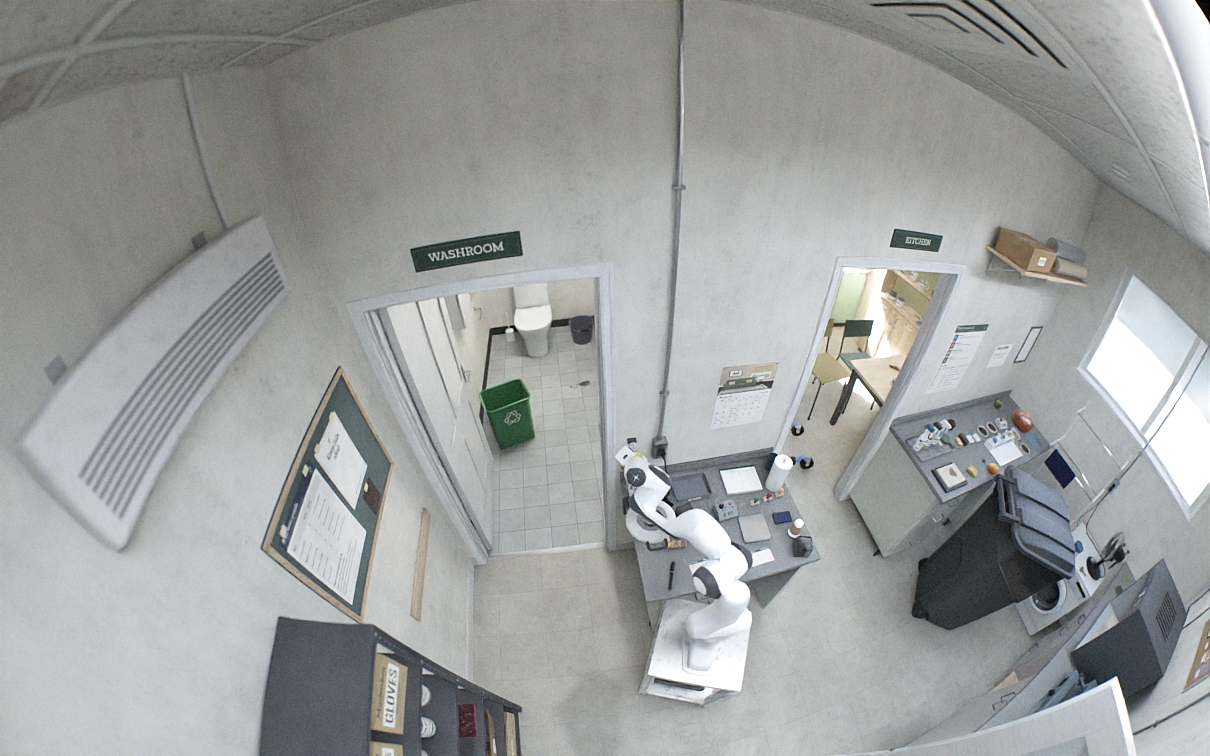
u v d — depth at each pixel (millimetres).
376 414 1598
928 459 2018
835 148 1112
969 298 1626
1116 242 1005
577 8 789
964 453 2013
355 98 856
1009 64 424
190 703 374
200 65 419
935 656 1785
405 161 1026
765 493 2046
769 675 1991
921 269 1469
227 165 658
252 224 697
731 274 1443
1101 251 1171
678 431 2001
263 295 762
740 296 1513
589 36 852
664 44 880
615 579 2597
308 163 949
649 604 2237
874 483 2489
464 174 1090
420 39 783
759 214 1284
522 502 3106
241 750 435
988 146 1025
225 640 545
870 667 1876
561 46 866
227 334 635
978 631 1793
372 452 1497
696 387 1814
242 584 659
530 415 3414
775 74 940
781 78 949
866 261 1427
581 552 2766
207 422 648
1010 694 938
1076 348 1592
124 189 353
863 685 1799
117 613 297
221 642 531
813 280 1490
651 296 1473
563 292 4667
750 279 1465
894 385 2159
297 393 1037
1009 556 1293
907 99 950
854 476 2663
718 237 1336
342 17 575
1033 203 1193
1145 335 926
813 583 2409
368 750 552
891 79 905
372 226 1142
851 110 1008
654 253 1357
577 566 2685
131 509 344
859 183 1203
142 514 422
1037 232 1318
